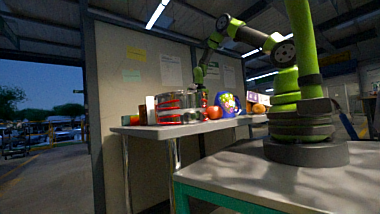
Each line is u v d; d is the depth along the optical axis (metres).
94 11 4.336
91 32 0.950
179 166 0.391
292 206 0.201
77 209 1.315
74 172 2.399
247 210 0.240
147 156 1.105
